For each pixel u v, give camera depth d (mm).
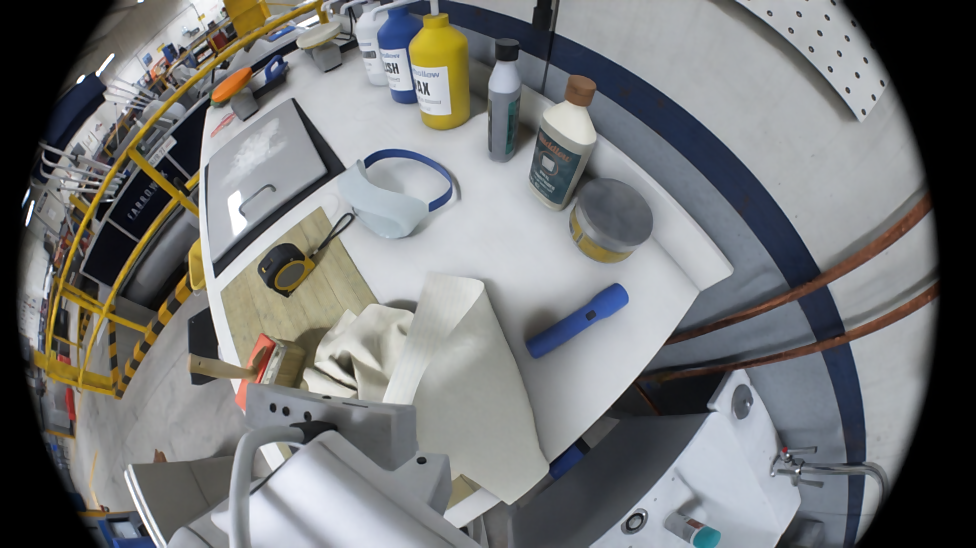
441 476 131
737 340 358
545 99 408
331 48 553
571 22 270
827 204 128
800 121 115
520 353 343
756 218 237
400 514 53
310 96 568
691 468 478
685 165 296
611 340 347
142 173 1127
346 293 369
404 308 364
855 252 104
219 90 427
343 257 388
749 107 165
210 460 792
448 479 145
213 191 436
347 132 494
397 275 380
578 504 414
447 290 372
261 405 100
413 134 482
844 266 115
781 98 121
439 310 361
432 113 446
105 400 859
